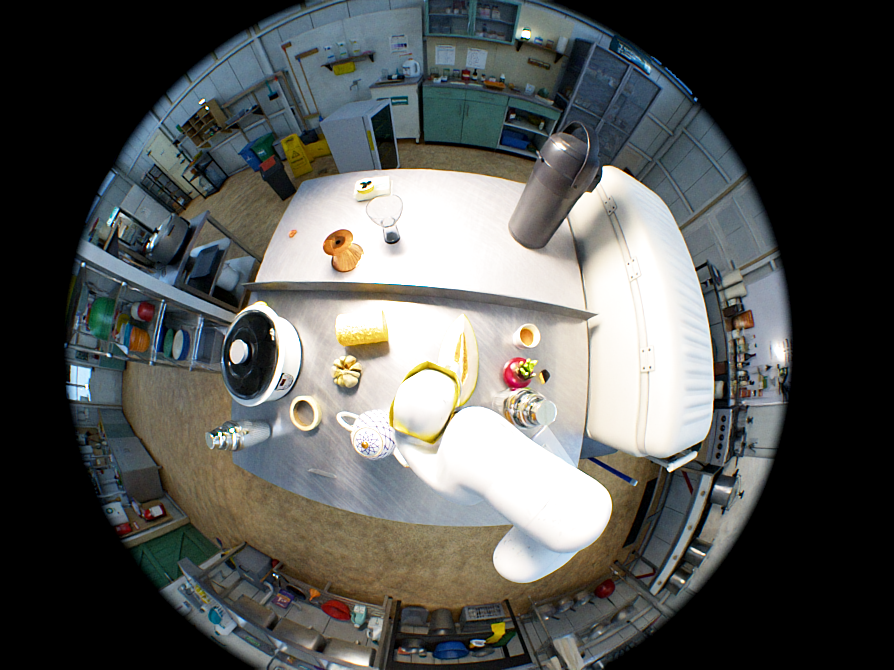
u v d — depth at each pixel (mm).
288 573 1080
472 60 863
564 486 127
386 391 560
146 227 1422
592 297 595
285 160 2021
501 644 544
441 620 864
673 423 246
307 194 704
